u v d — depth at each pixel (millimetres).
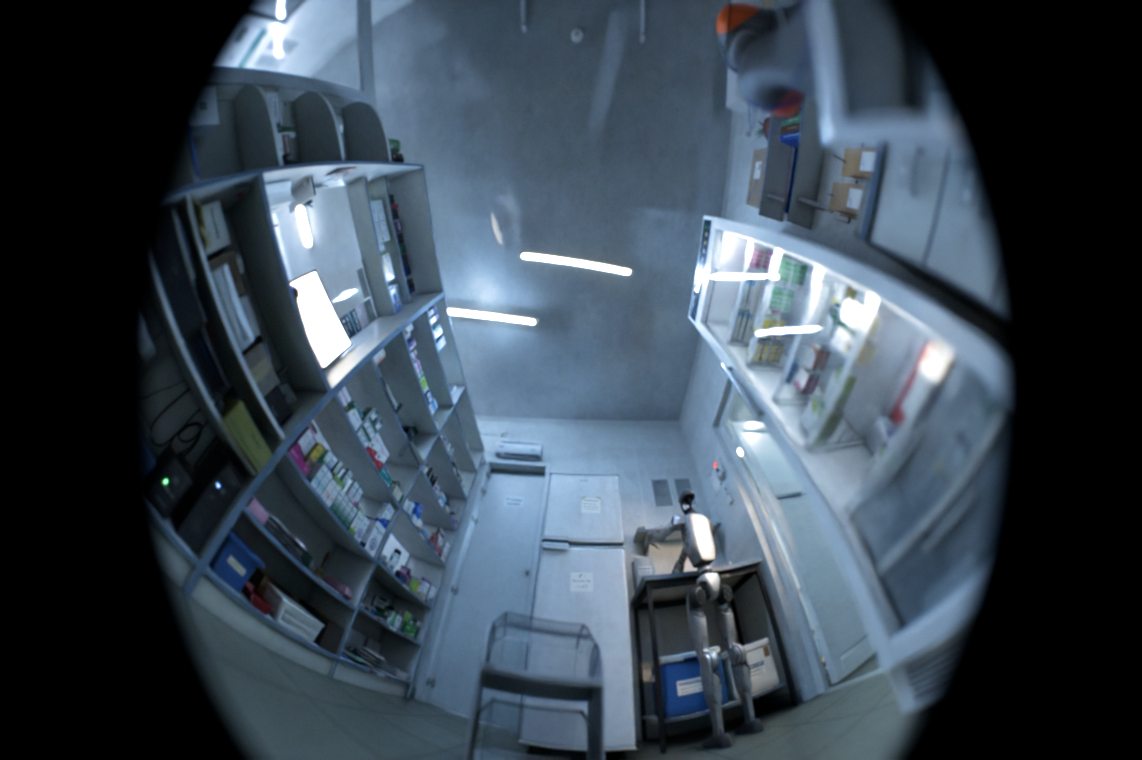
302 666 435
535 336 2700
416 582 1365
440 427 1828
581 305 2500
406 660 1163
